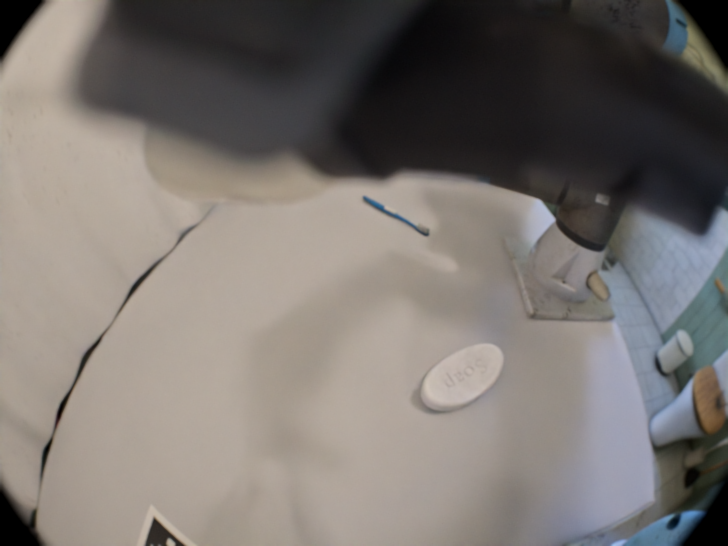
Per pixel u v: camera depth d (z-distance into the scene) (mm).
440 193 540
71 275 220
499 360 203
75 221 225
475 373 204
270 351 271
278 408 218
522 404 191
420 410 208
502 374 221
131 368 244
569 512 89
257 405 220
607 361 193
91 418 166
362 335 280
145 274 529
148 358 260
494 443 170
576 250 230
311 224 476
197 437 186
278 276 369
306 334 287
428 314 293
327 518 136
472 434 181
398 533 121
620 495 69
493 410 195
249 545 106
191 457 168
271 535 118
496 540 97
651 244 989
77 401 177
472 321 278
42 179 127
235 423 204
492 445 169
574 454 133
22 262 113
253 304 329
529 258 317
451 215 462
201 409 212
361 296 325
